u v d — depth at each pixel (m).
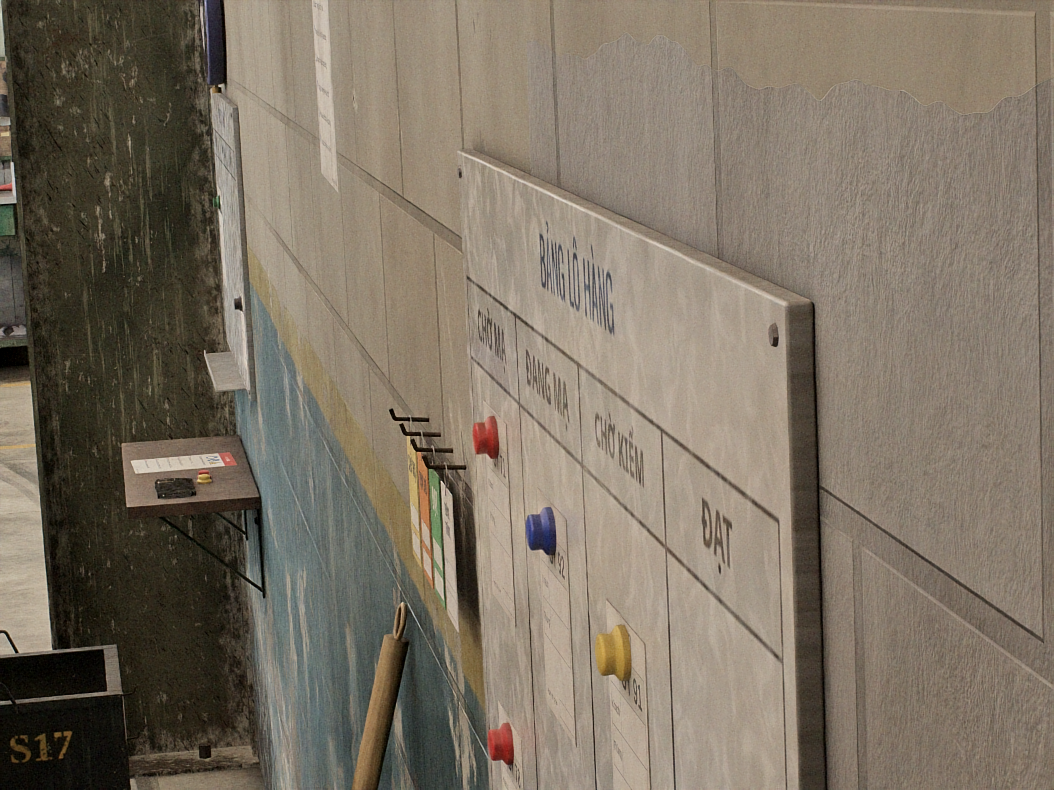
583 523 1.476
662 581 1.270
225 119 5.107
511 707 1.812
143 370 5.913
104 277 5.865
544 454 1.593
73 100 5.791
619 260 1.317
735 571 1.117
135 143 5.829
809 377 1.010
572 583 1.527
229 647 6.050
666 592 1.263
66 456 5.915
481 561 1.909
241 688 6.071
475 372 1.867
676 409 1.210
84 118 5.801
